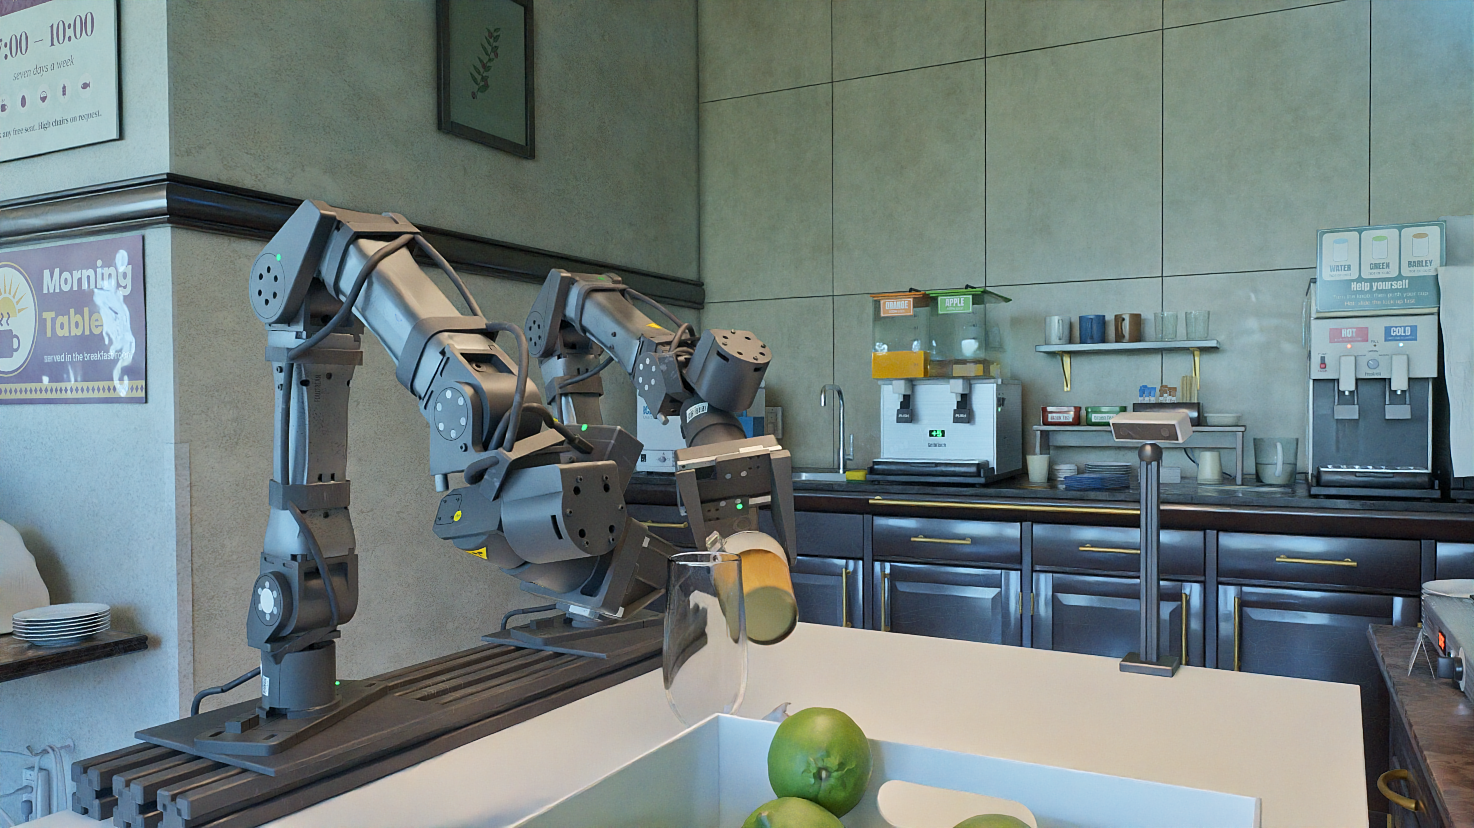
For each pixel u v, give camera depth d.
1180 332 3.370
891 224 3.813
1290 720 1.048
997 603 2.961
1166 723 1.041
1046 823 0.582
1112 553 2.809
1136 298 3.430
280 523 0.880
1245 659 2.670
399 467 2.756
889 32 3.800
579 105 3.462
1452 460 2.454
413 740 0.941
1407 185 3.076
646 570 0.830
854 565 3.154
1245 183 3.274
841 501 3.156
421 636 2.830
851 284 3.890
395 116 2.738
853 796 0.583
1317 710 1.081
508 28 3.121
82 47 2.279
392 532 2.735
